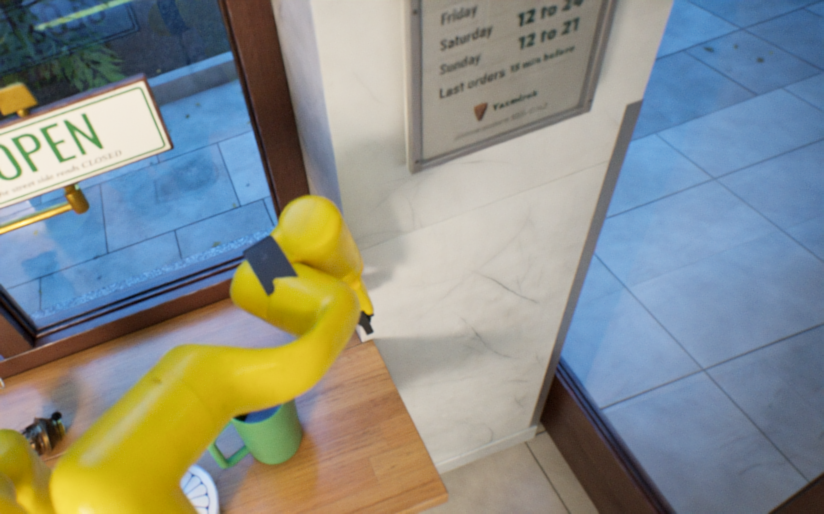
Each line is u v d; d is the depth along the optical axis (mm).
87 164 699
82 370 1121
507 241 953
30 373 1142
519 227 936
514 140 794
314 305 582
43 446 984
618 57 743
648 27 723
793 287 1760
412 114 654
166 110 3106
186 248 2390
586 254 1045
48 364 1148
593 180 906
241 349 524
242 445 956
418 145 689
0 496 468
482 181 834
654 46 747
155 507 438
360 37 620
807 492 795
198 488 849
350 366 1011
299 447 934
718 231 1940
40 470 746
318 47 614
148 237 2479
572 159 856
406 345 1093
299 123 897
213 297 1156
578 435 1430
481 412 1414
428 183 805
